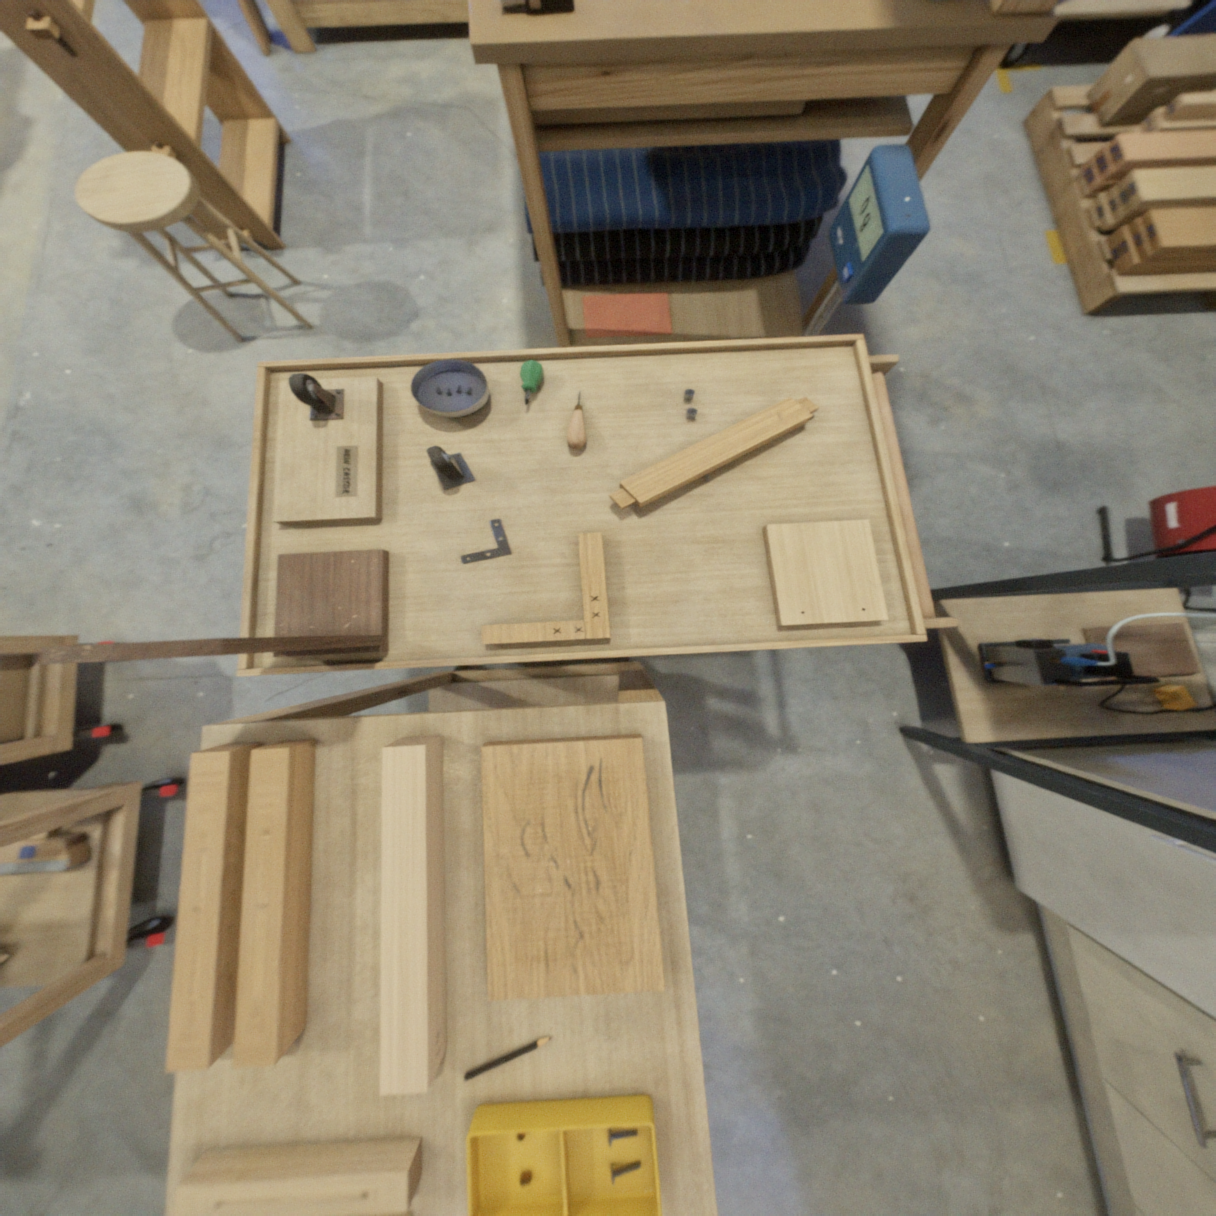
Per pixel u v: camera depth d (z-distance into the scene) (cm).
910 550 62.3
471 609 57.0
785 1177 112.9
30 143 171.5
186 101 130.4
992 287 159.8
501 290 159.7
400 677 135.3
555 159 112.3
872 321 157.3
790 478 60.2
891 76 73.4
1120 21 182.4
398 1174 43.8
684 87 73.5
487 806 50.8
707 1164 46.5
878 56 70.7
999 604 117.4
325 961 49.9
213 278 150.4
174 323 157.3
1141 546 142.6
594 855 49.8
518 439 61.2
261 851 47.8
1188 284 147.0
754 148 113.3
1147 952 90.4
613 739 52.1
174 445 149.0
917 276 160.6
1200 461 147.8
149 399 152.0
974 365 154.2
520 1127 44.9
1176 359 154.6
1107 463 147.7
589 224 115.6
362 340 156.1
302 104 174.9
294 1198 43.4
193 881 47.3
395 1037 44.3
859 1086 116.4
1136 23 182.2
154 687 134.8
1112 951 100.1
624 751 51.8
